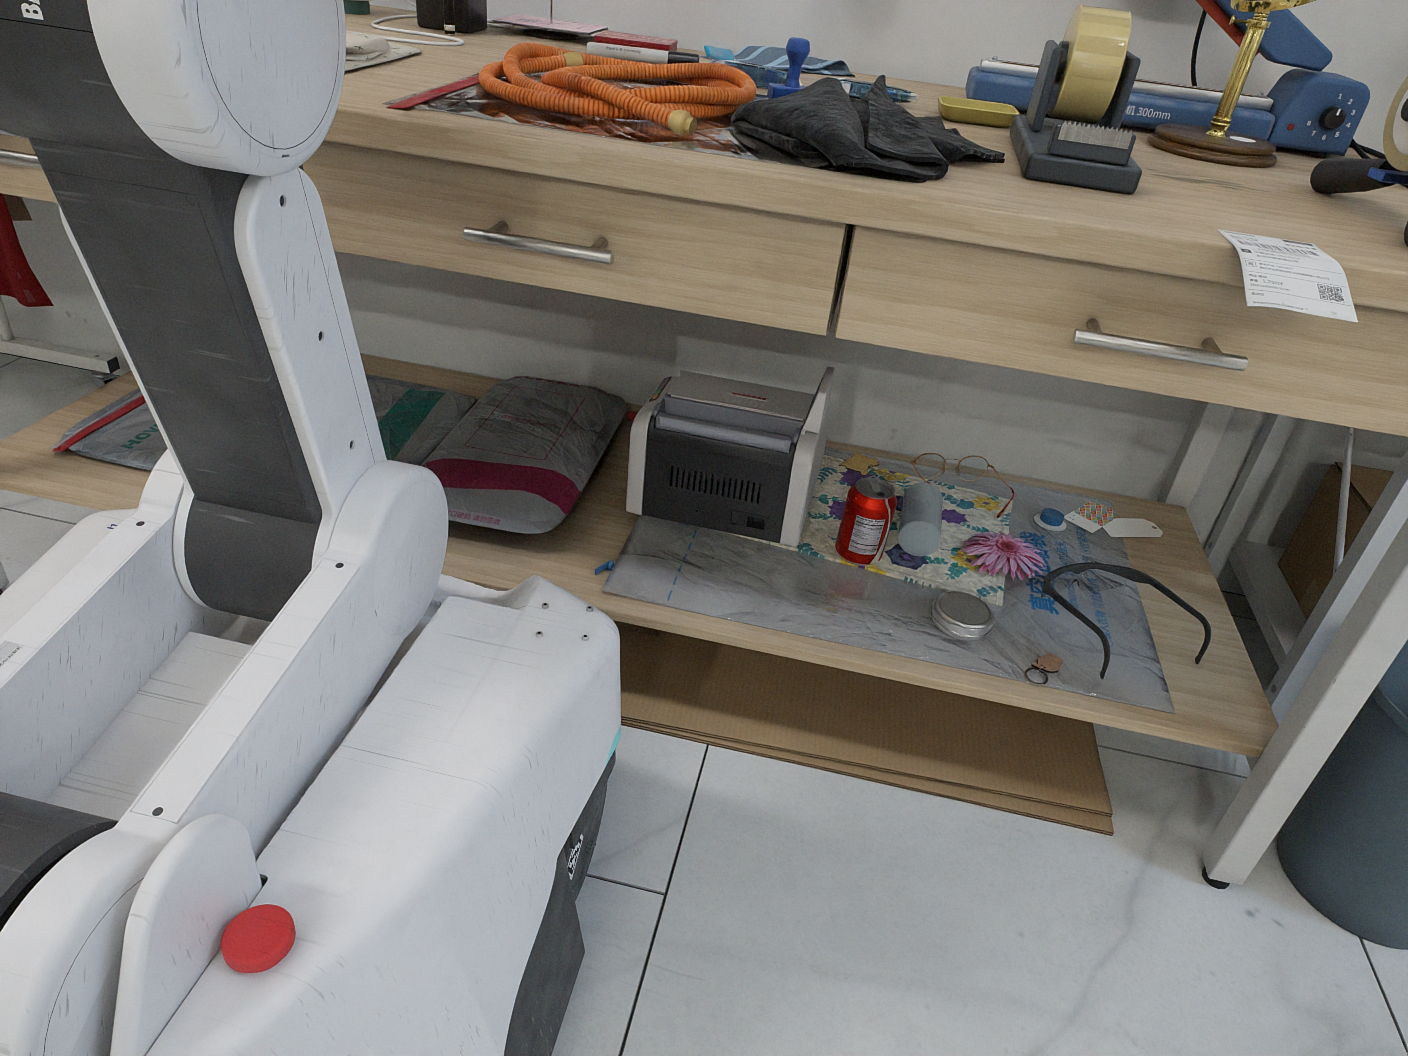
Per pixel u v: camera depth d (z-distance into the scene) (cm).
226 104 47.3
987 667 113.7
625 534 129.4
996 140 101.0
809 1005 97.1
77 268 182.3
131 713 72.5
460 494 123.4
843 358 160.3
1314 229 80.9
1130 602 127.8
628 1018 94.1
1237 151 102.1
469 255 89.1
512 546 124.4
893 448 167.3
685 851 111.2
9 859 50.4
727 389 133.6
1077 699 110.5
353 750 70.3
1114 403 154.9
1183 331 79.6
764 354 162.8
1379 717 102.1
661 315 162.9
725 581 122.8
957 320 83.0
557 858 82.5
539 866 77.4
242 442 68.0
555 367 172.5
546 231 86.3
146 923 49.5
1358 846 106.4
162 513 74.0
